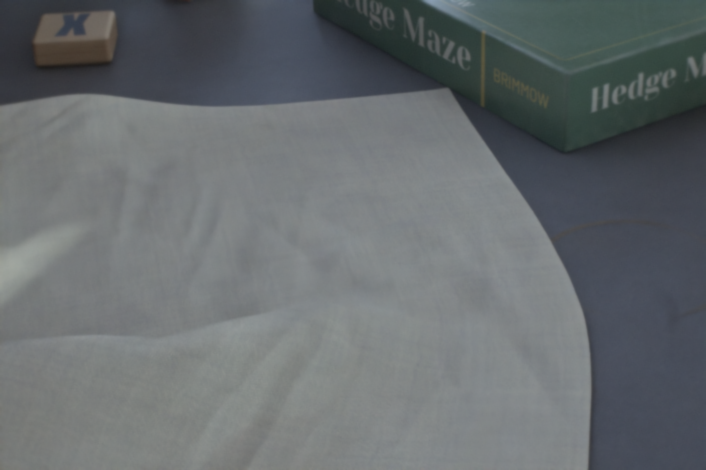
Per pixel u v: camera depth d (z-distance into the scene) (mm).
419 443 450
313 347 468
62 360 436
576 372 481
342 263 549
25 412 431
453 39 674
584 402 466
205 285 538
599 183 601
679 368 483
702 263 542
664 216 575
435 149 632
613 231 566
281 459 445
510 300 521
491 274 537
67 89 707
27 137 632
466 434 454
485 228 568
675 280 532
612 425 457
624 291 527
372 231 570
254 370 454
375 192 598
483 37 652
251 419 453
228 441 447
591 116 625
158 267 551
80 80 716
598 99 623
